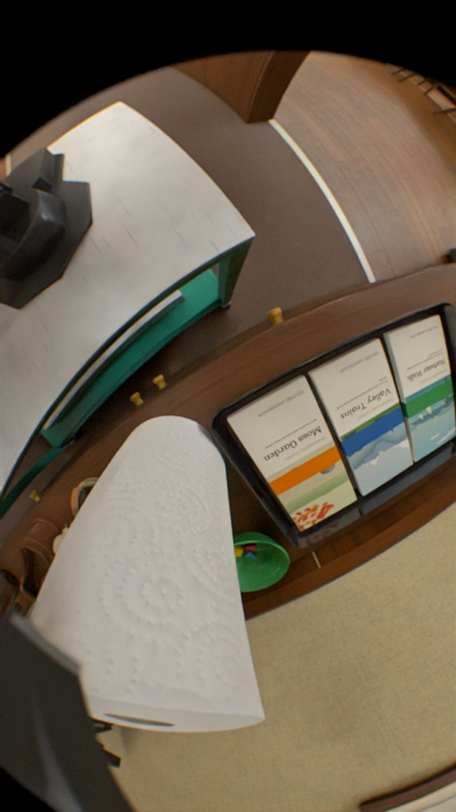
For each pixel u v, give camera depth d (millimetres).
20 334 194
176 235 208
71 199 115
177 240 212
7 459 262
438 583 297
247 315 937
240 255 290
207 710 60
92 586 80
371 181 663
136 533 116
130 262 209
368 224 802
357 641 292
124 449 209
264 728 227
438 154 487
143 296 237
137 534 115
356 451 345
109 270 205
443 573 304
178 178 160
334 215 764
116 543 105
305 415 303
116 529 113
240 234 227
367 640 286
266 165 575
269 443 309
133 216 175
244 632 123
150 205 174
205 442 265
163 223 194
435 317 274
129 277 219
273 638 348
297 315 262
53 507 286
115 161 106
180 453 209
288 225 766
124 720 74
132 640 68
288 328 264
